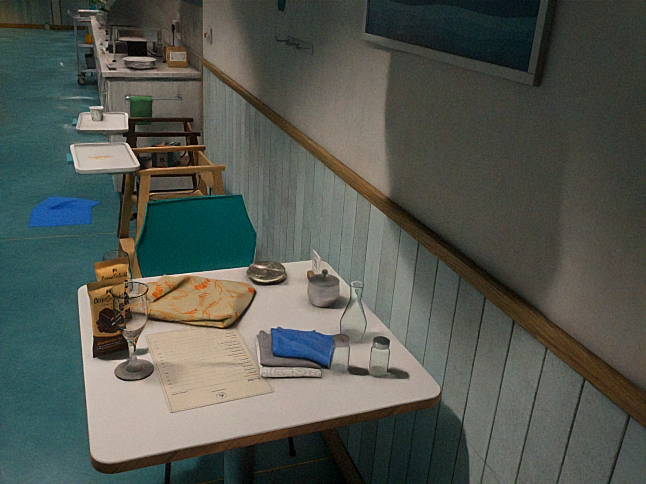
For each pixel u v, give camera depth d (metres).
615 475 0.956
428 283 1.463
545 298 1.088
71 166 5.091
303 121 2.256
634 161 0.888
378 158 1.685
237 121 3.240
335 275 1.804
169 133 3.247
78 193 4.505
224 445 1.146
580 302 1.009
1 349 2.653
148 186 2.647
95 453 1.089
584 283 0.997
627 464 0.932
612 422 0.954
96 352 1.351
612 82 0.914
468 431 1.345
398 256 1.599
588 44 0.952
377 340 1.331
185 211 2.170
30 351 2.652
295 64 2.294
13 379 2.469
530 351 1.128
